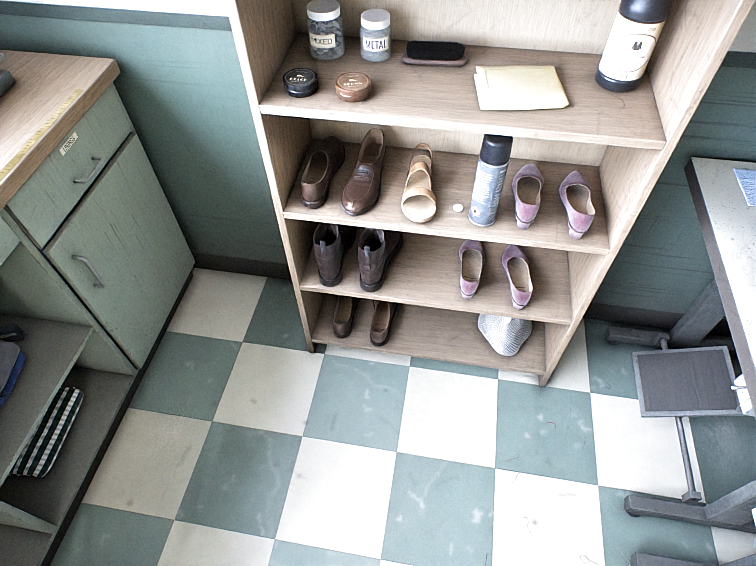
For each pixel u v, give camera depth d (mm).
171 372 1788
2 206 1057
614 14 1060
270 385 1752
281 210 1263
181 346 1851
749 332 968
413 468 1574
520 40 1134
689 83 877
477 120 987
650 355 1676
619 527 1464
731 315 1018
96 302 1407
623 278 1697
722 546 1431
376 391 1732
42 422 1514
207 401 1719
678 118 903
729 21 769
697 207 1212
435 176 1340
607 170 1275
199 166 1625
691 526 1463
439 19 1128
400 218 1249
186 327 1900
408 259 1561
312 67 1112
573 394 1714
